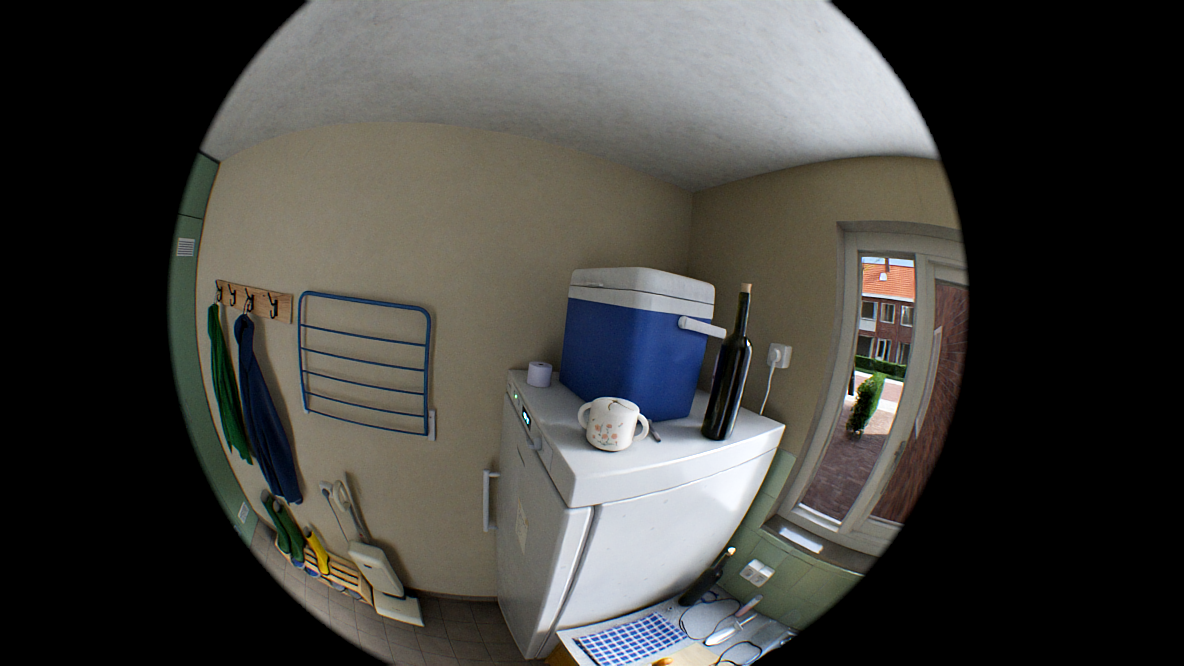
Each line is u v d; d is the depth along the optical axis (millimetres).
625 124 763
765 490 626
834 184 523
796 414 621
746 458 555
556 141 943
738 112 540
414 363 876
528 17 350
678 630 348
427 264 868
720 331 684
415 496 888
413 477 885
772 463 643
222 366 429
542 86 619
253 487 452
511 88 632
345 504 688
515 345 984
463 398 938
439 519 923
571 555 416
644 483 446
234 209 470
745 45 290
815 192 603
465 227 898
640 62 468
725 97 501
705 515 535
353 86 477
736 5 181
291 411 691
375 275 811
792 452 591
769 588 346
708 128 668
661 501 469
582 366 780
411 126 791
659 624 409
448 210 874
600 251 1057
